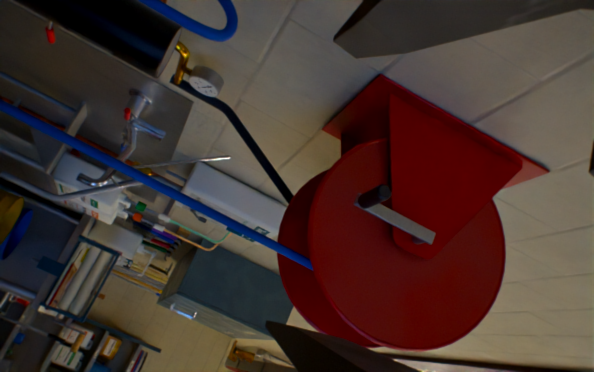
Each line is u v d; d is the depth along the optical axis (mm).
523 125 1108
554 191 1280
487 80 1031
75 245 2814
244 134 1387
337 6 1009
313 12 1048
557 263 1615
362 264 1102
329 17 1043
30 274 3872
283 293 3203
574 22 846
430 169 1159
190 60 1392
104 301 6938
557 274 1685
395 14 144
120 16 459
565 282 1714
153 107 1735
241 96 1456
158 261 4562
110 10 457
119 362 6867
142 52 467
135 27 461
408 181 1140
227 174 2029
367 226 1120
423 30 149
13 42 1717
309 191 1320
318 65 1192
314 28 1088
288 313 3191
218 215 1063
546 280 1757
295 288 1268
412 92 1141
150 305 7083
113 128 2056
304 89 1299
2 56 1854
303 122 1443
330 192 1109
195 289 3063
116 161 1025
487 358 3031
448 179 1168
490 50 964
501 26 144
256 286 3164
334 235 1095
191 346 7141
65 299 2667
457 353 3218
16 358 6563
